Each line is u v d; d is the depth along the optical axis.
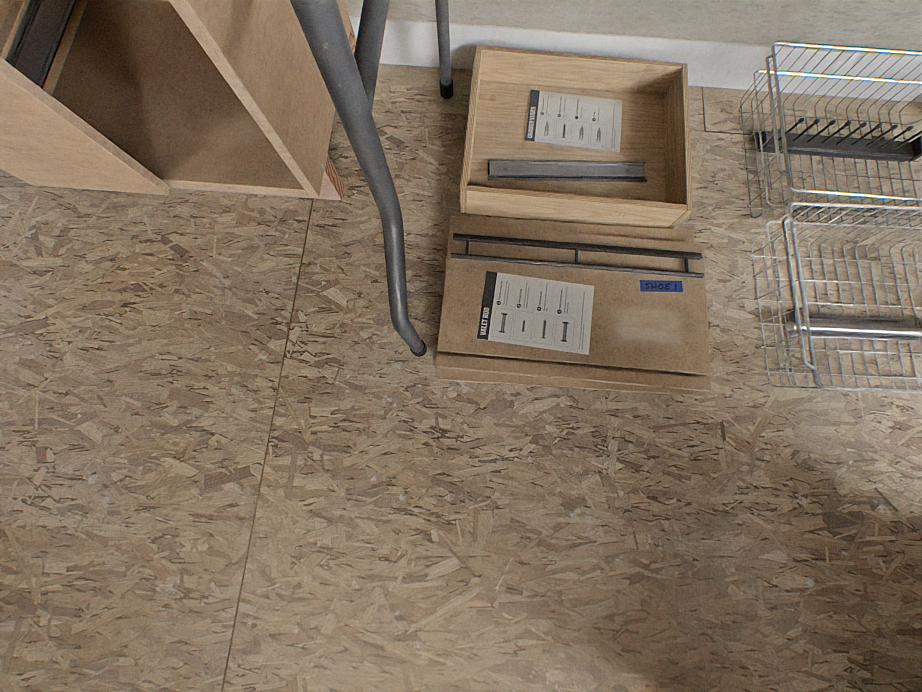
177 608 0.555
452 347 0.605
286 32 0.469
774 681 0.543
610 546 0.579
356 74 0.212
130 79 0.625
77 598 0.557
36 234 0.681
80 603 0.556
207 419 0.614
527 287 0.627
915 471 0.607
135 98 0.617
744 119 0.749
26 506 0.583
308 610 0.556
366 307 0.657
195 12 0.325
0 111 0.437
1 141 0.493
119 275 0.666
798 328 0.541
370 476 0.598
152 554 0.570
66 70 0.627
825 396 0.632
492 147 0.715
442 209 0.700
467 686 0.538
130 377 0.627
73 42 0.640
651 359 0.604
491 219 0.675
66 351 0.636
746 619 0.559
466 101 0.752
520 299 0.622
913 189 0.717
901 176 0.721
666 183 0.700
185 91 0.621
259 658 0.543
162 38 0.643
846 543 0.583
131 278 0.665
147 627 0.550
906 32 0.646
